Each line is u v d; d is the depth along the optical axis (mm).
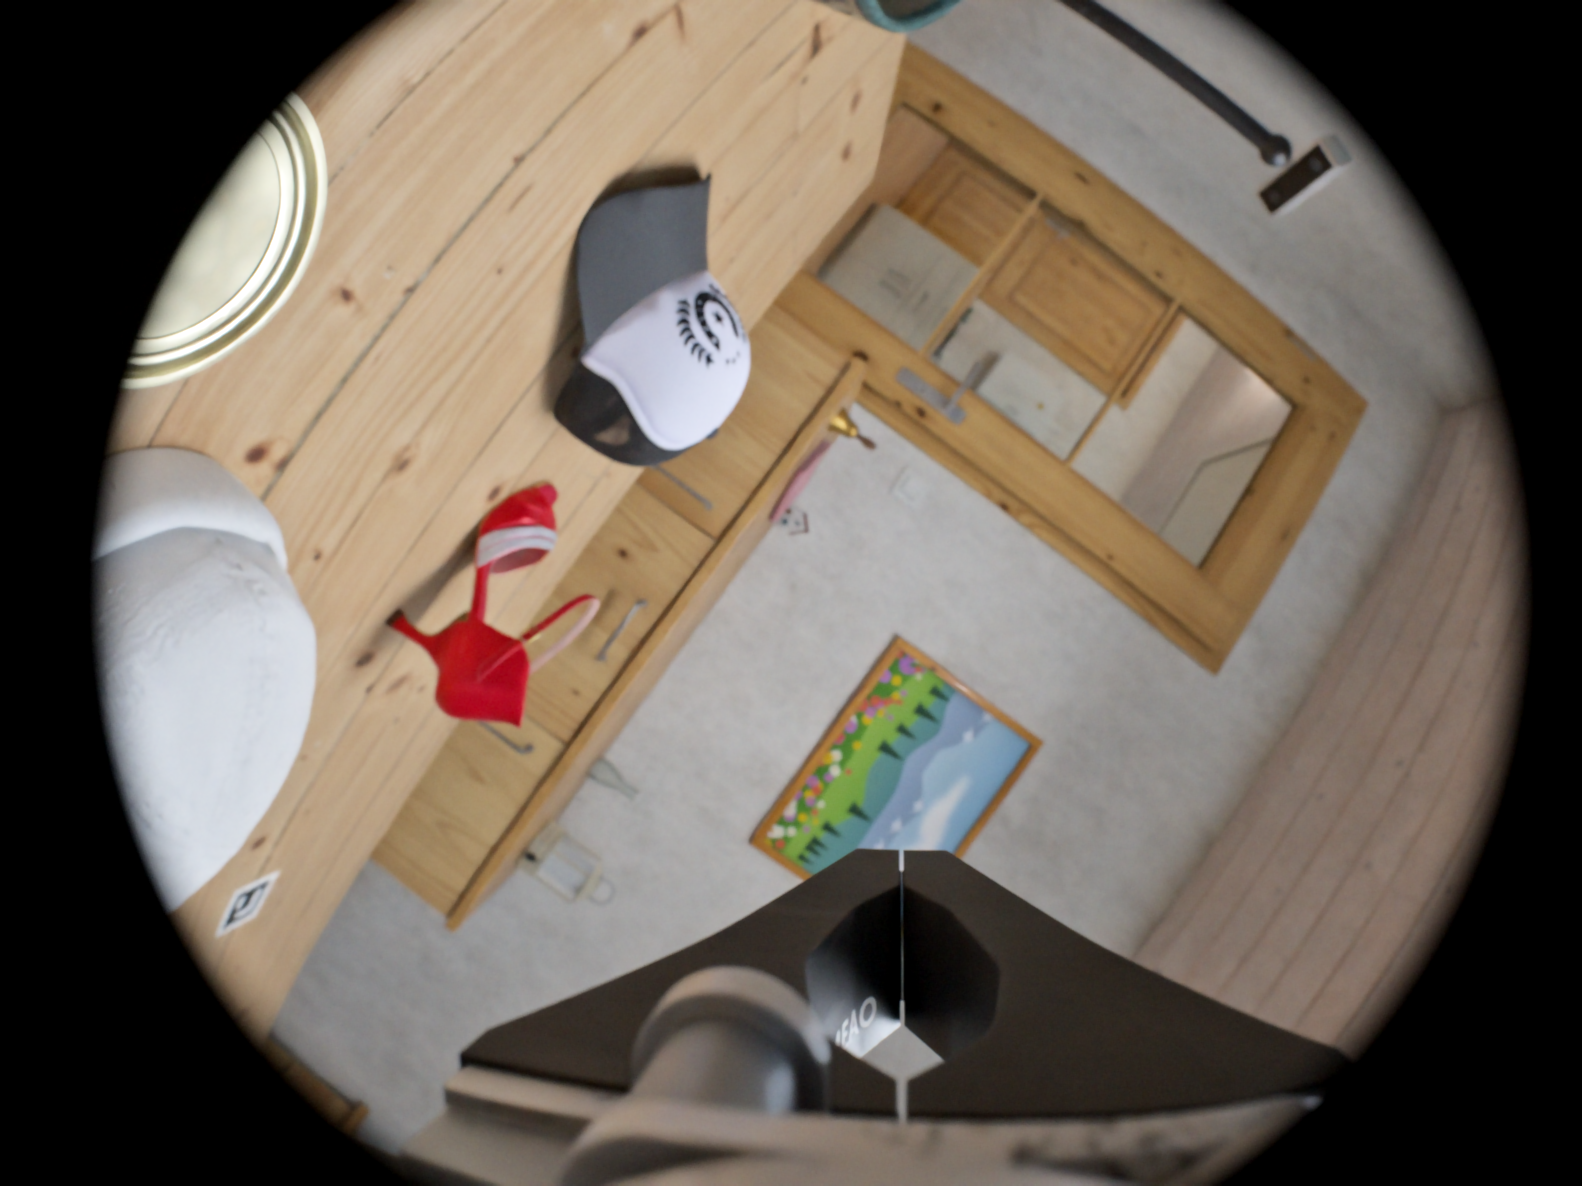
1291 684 1683
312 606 390
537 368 460
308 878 639
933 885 104
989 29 1684
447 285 325
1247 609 1666
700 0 329
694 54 363
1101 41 1520
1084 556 1645
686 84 379
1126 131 1696
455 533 506
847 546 1630
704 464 1185
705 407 492
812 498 1628
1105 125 1693
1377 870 1176
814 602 1622
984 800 1618
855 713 1607
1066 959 74
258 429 269
